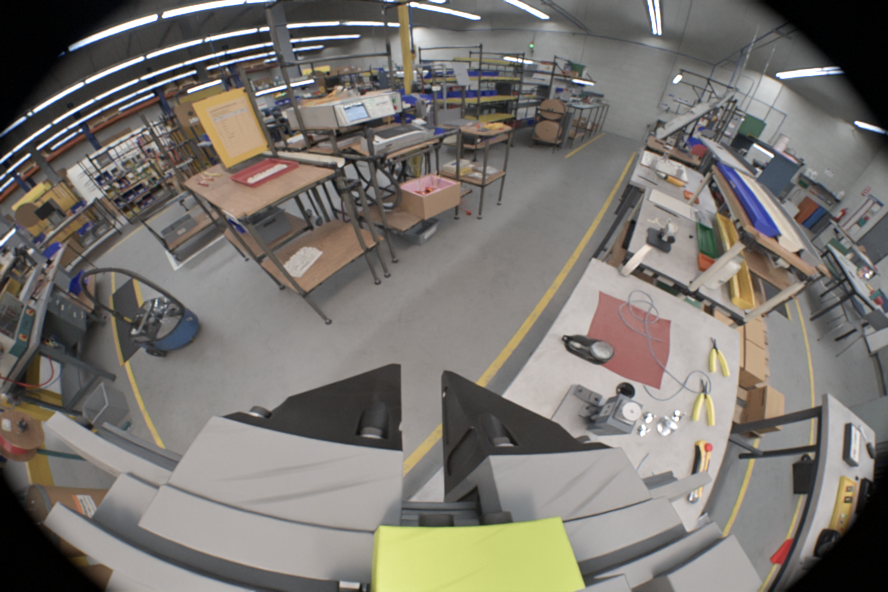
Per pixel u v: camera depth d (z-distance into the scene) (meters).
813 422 0.848
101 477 0.711
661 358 0.546
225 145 0.903
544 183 2.777
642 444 0.422
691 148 1.687
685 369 0.522
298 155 1.178
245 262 2.000
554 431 0.070
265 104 3.034
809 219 2.829
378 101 1.109
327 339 1.523
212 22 3.291
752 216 0.433
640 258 0.638
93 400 0.940
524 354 1.449
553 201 2.502
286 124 1.324
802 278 0.366
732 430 0.794
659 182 1.242
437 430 1.193
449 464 0.076
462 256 1.954
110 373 1.208
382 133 1.216
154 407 1.148
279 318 1.622
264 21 5.065
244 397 1.266
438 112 1.598
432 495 0.389
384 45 5.594
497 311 1.638
